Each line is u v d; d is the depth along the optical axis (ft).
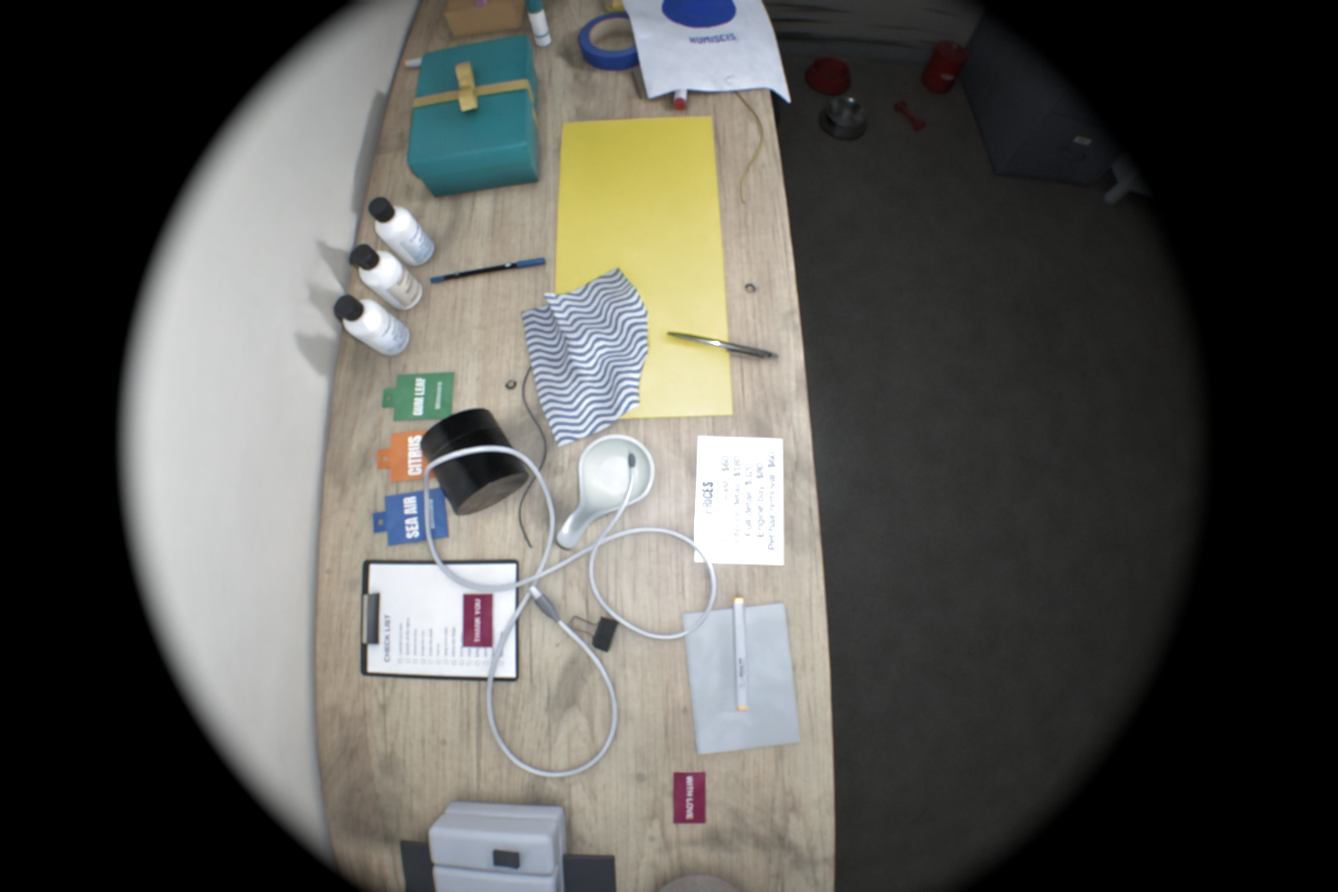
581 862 1.456
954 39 5.426
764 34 2.282
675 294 1.960
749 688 1.661
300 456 1.744
